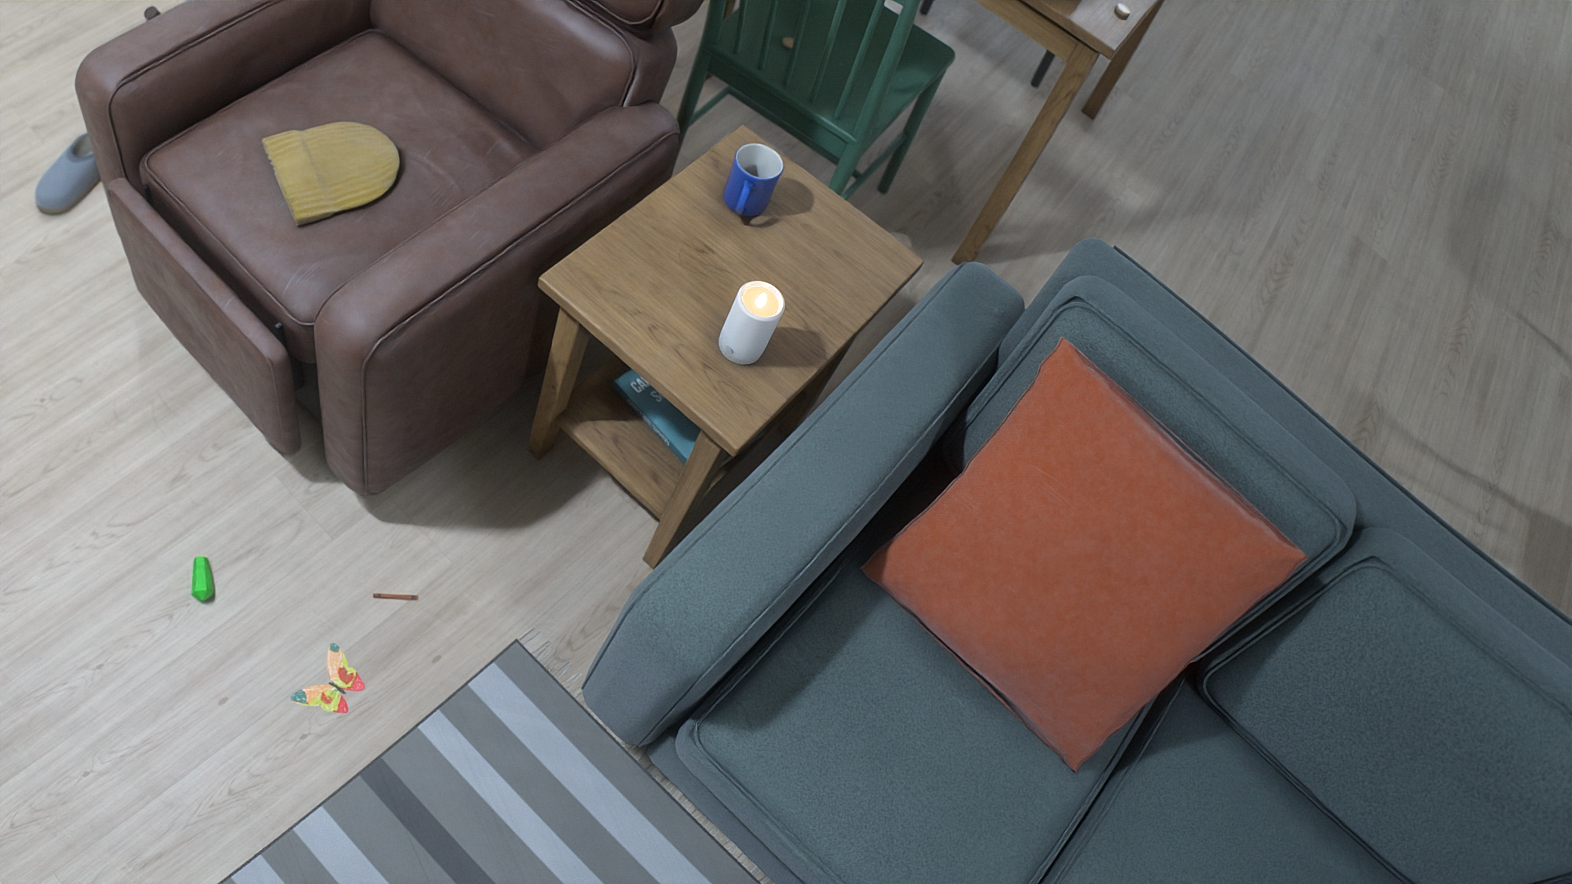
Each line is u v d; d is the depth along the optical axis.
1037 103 2.721
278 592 1.932
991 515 1.325
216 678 1.835
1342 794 1.149
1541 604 1.044
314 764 1.747
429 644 1.875
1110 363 1.278
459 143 1.947
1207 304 2.312
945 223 2.456
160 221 1.890
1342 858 1.167
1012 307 1.577
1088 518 1.221
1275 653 1.196
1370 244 2.438
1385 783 1.095
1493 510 1.935
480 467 2.084
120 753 1.751
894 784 1.317
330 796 1.711
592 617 1.902
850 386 1.507
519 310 1.776
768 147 1.692
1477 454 2.028
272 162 1.923
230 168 1.919
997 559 1.317
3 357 2.228
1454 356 2.205
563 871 1.632
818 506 1.381
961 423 1.530
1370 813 1.120
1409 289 2.342
